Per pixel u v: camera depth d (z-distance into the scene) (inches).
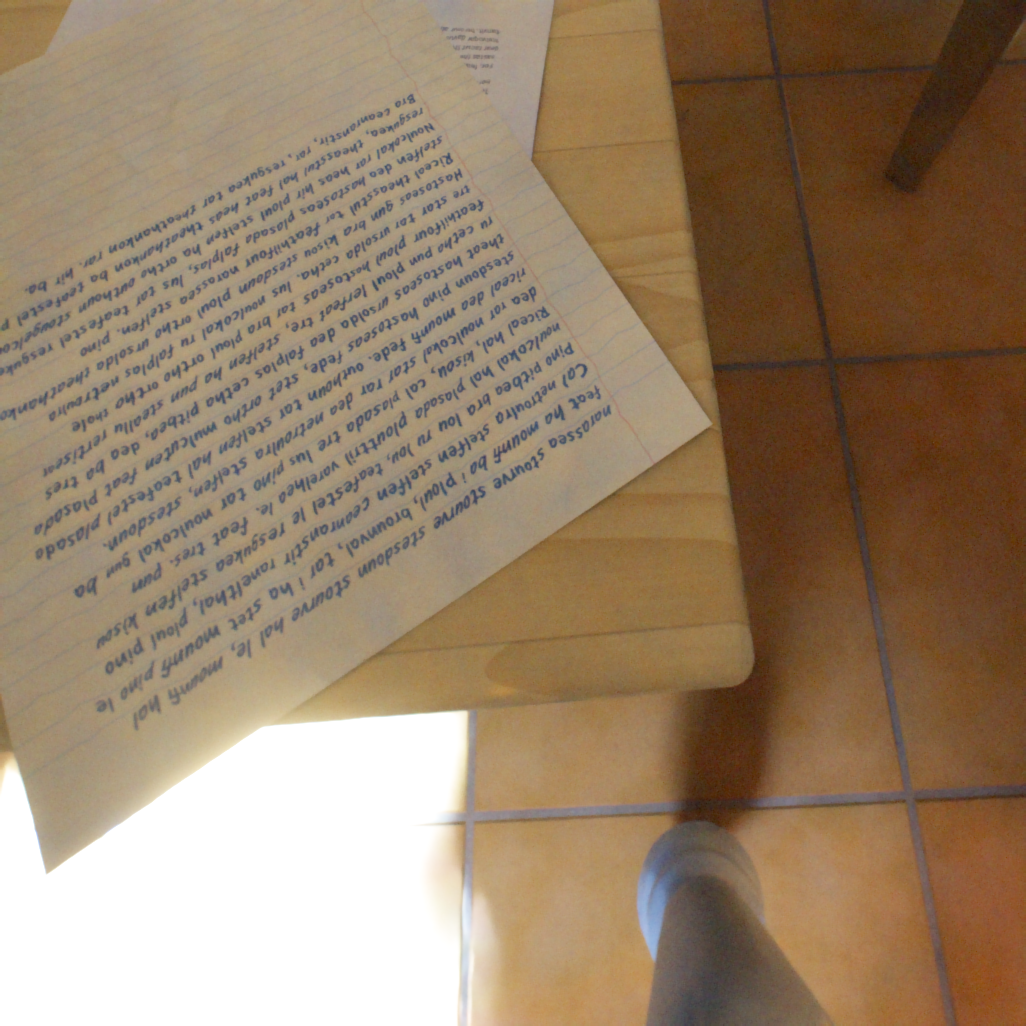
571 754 22.85
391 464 9.47
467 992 20.55
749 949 12.11
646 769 22.61
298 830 22.28
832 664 23.65
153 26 12.84
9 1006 20.72
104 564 9.07
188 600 8.86
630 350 9.99
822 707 23.15
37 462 9.62
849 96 33.24
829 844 21.66
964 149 31.82
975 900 20.98
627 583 8.80
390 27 12.65
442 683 8.41
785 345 28.31
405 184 11.24
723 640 8.50
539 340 10.09
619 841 21.87
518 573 8.89
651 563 8.89
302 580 8.92
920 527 25.33
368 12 12.82
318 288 10.53
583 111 11.81
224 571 8.99
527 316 10.25
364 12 12.82
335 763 22.96
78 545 9.18
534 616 8.68
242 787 22.77
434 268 10.61
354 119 11.82
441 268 10.61
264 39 12.63
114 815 7.97
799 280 29.46
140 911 21.54
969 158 31.62
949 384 27.43
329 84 12.15
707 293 29.36
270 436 9.66
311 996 20.58
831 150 32.04
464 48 12.41
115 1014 20.56
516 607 8.73
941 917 20.85
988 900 20.97
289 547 9.09
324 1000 20.54
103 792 8.06
